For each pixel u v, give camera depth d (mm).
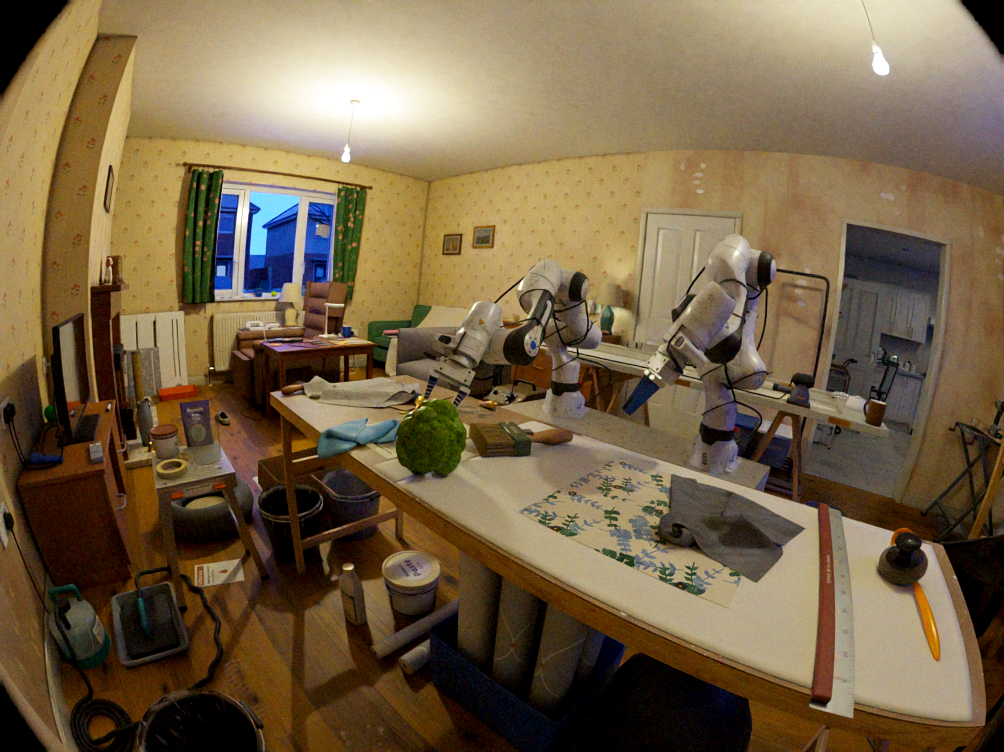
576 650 749
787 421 2843
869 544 565
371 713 857
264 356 2798
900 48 812
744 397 1596
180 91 1818
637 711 668
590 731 792
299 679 907
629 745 651
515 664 853
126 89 1302
